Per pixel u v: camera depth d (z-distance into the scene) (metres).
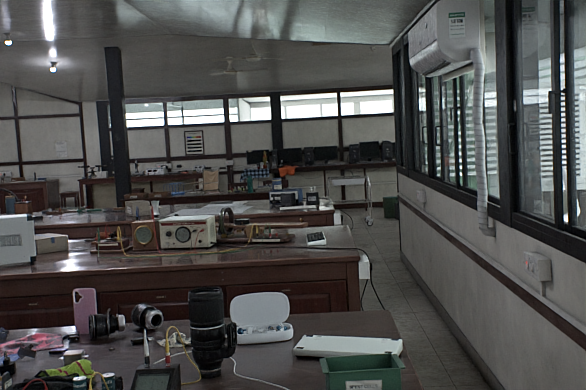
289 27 8.400
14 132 14.744
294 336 2.409
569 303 2.998
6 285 3.932
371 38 8.343
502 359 4.159
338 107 14.519
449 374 4.728
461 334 5.265
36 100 14.685
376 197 14.661
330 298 3.882
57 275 3.902
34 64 12.293
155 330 2.589
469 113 8.529
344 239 4.443
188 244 4.400
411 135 7.679
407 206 7.894
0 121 14.734
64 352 2.389
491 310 4.347
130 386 2.023
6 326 3.933
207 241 4.380
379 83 14.359
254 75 13.413
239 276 3.897
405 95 7.650
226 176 14.705
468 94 8.069
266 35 9.473
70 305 3.918
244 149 14.654
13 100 14.671
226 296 3.915
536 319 3.461
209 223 4.401
